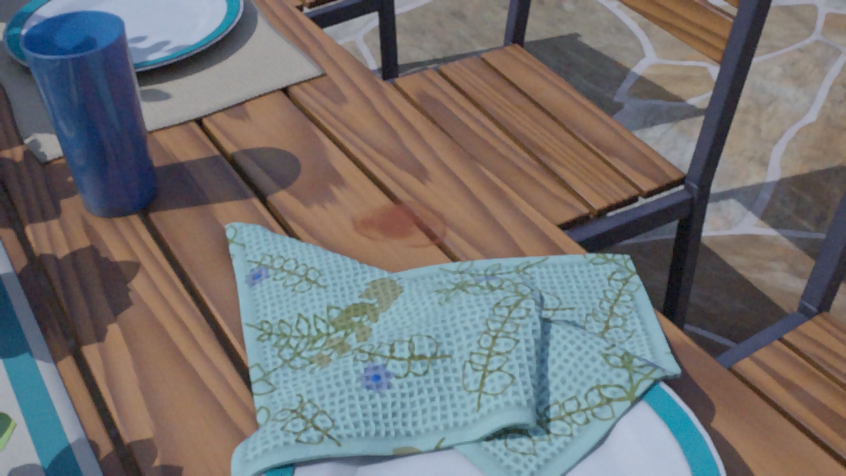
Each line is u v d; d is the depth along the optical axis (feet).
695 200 4.240
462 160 2.701
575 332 1.906
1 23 3.448
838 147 6.895
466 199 2.560
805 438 1.911
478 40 8.331
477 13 8.733
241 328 2.208
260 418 1.984
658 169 4.305
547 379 1.848
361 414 1.775
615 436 1.762
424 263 2.363
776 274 5.870
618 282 2.271
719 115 3.994
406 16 8.733
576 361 1.858
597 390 1.812
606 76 7.783
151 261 2.405
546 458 1.740
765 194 6.507
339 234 2.463
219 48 3.249
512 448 1.760
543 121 4.645
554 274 2.301
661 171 4.293
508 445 1.765
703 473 1.654
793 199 6.443
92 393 5.305
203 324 2.223
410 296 2.139
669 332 2.151
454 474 1.732
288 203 2.573
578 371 1.844
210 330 2.209
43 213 2.576
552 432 1.782
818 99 7.416
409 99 4.901
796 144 6.940
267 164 2.719
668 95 7.521
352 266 2.279
